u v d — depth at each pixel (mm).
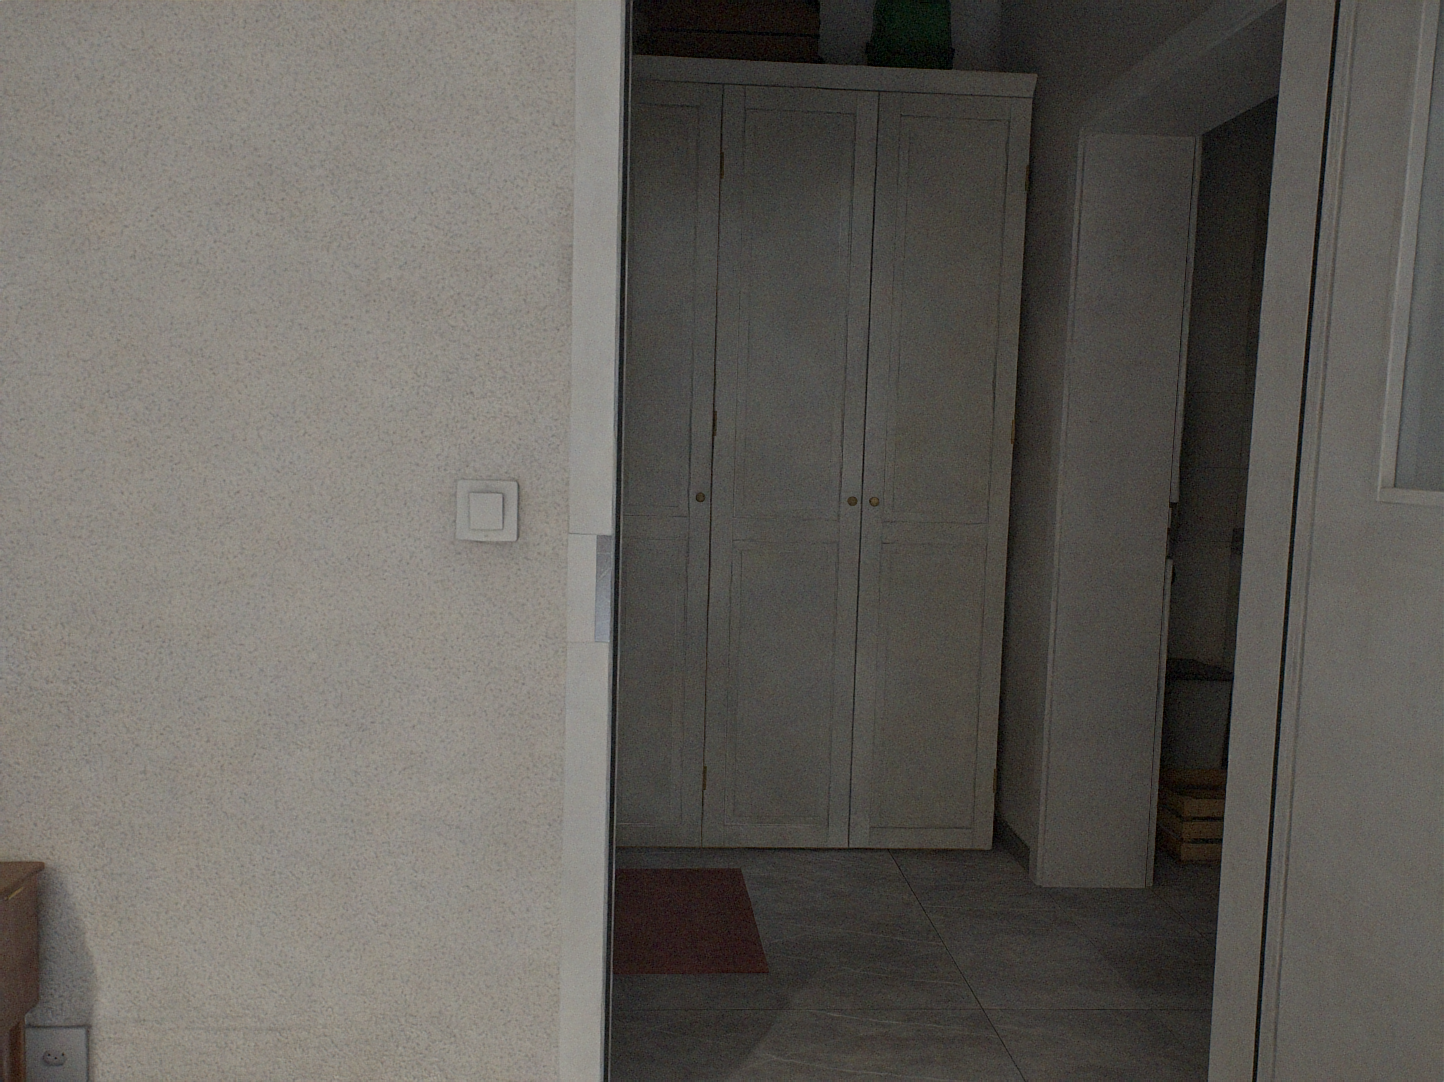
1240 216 3853
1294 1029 1690
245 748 1646
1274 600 1763
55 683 1620
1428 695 1420
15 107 1545
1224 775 3671
